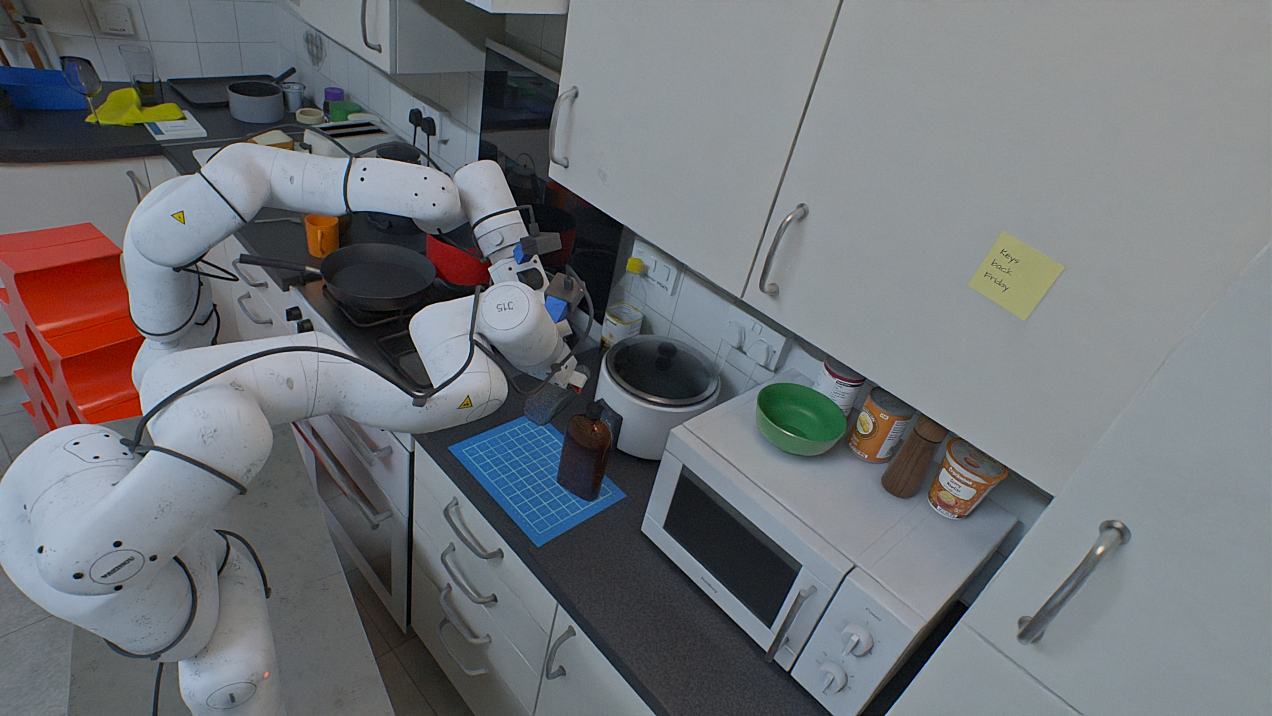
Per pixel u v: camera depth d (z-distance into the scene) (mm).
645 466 1481
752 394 1295
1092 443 808
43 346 1742
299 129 2567
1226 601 520
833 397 1229
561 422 1545
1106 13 688
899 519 1102
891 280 926
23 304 1685
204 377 584
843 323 995
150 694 1027
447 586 1624
